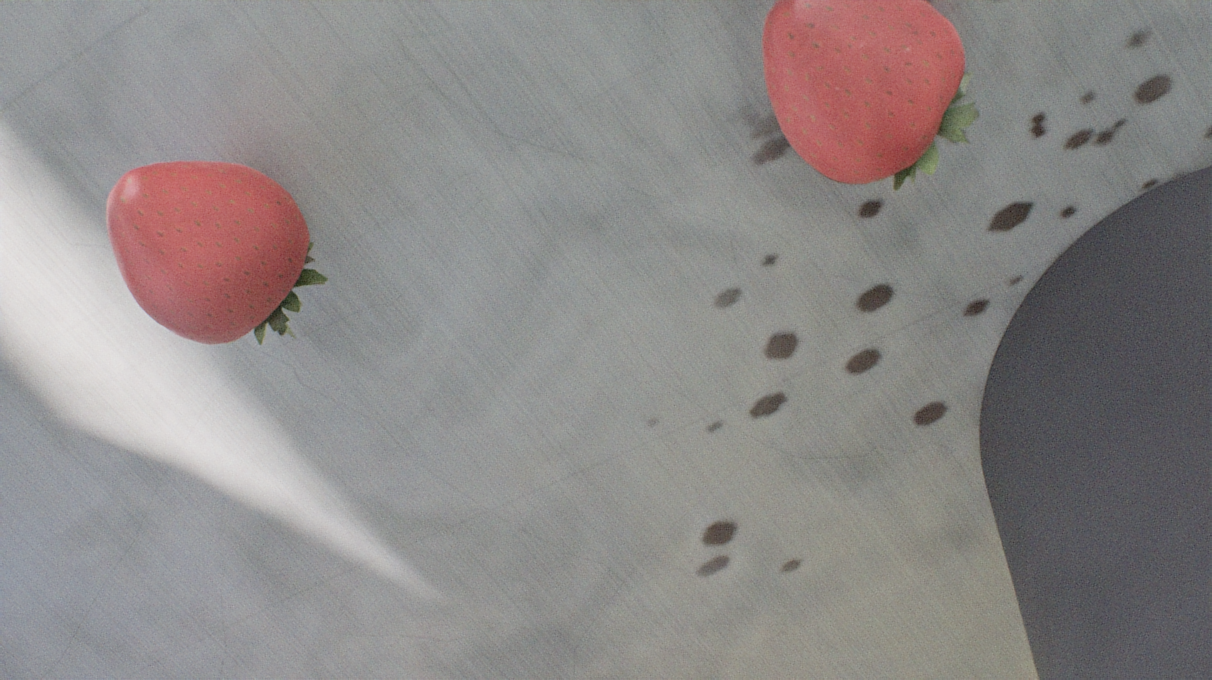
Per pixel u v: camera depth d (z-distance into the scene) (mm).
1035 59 207
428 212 222
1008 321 223
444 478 241
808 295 224
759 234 220
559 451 237
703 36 208
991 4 204
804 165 215
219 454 242
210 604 254
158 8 211
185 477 244
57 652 261
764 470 237
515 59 211
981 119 211
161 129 219
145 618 256
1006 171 214
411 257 225
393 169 219
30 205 225
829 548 242
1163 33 204
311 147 219
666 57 210
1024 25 205
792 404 231
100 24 213
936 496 237
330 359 233
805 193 217
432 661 256
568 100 213
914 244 219
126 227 199
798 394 231
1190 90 207
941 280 221
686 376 230
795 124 189
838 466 235
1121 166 212
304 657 258
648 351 229
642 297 225
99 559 252
